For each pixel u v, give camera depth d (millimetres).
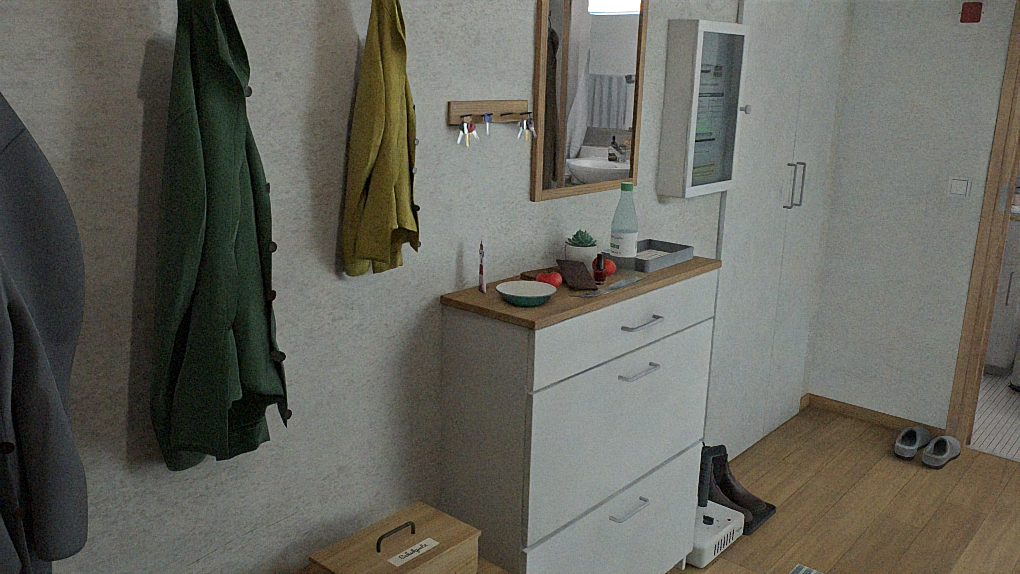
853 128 3562
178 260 1276
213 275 1296
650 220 2553
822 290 3764
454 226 1909
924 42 3334
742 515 2748
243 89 1280
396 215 1619
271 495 1654
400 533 1699
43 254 1176
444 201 1871
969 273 3368
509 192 2033
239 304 1348
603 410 2020
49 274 1189
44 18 1197
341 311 1704
